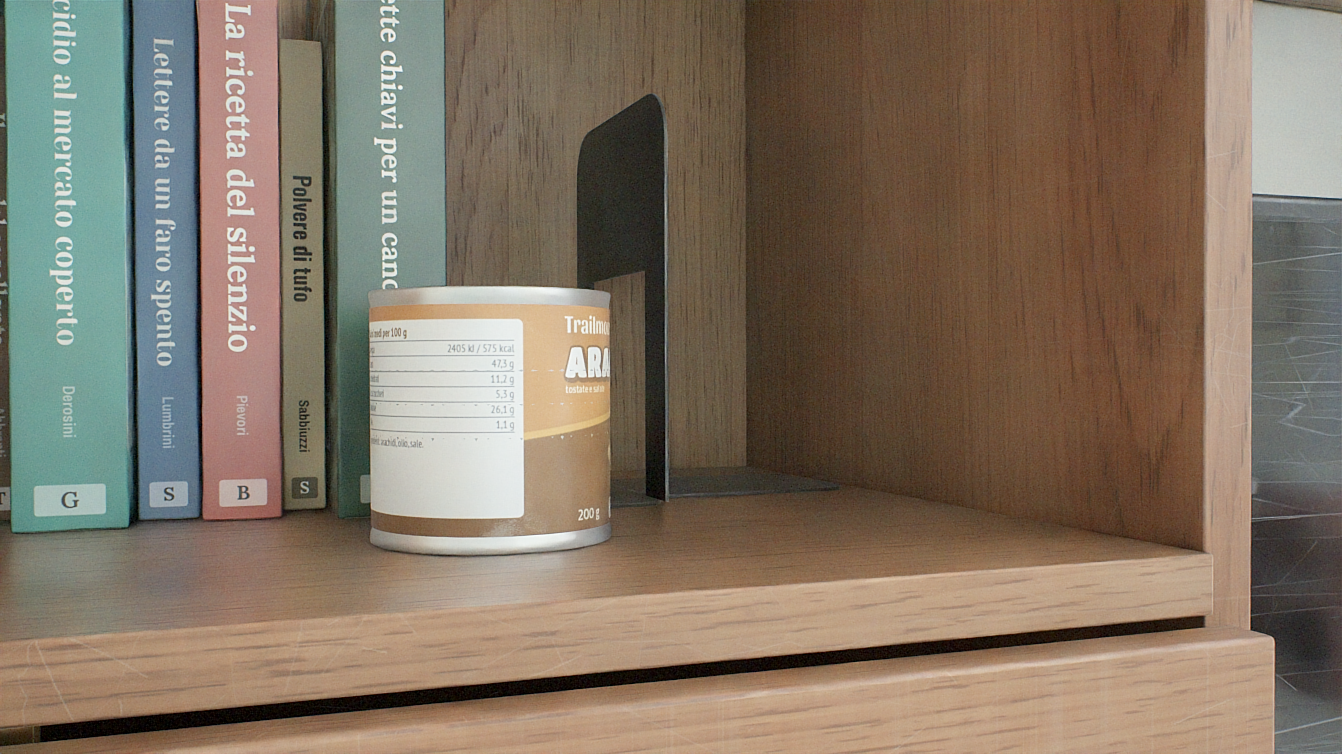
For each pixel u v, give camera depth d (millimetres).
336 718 264
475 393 353
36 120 405
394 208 446
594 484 374
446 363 353
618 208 532
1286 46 814
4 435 434
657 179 484
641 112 502
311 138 469
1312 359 486
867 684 296
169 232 440
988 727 308
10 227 403
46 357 407
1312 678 489
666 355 478
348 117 440
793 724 289
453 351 353
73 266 409
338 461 440
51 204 407
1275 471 481
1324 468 489
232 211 436
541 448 358
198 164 484
